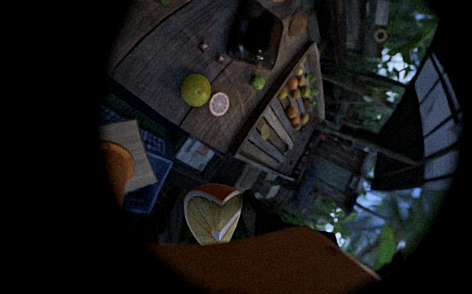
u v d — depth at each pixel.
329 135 5.239
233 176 1.592
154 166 0.444
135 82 0.152
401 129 1.851
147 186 0.395
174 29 0.187
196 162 0.981
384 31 1.159
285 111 0.763
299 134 1.057
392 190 1.501
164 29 0.168
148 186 0.397
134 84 0.151
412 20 1.362
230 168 1.509
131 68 0.138
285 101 0.724
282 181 2.962
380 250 1.205
